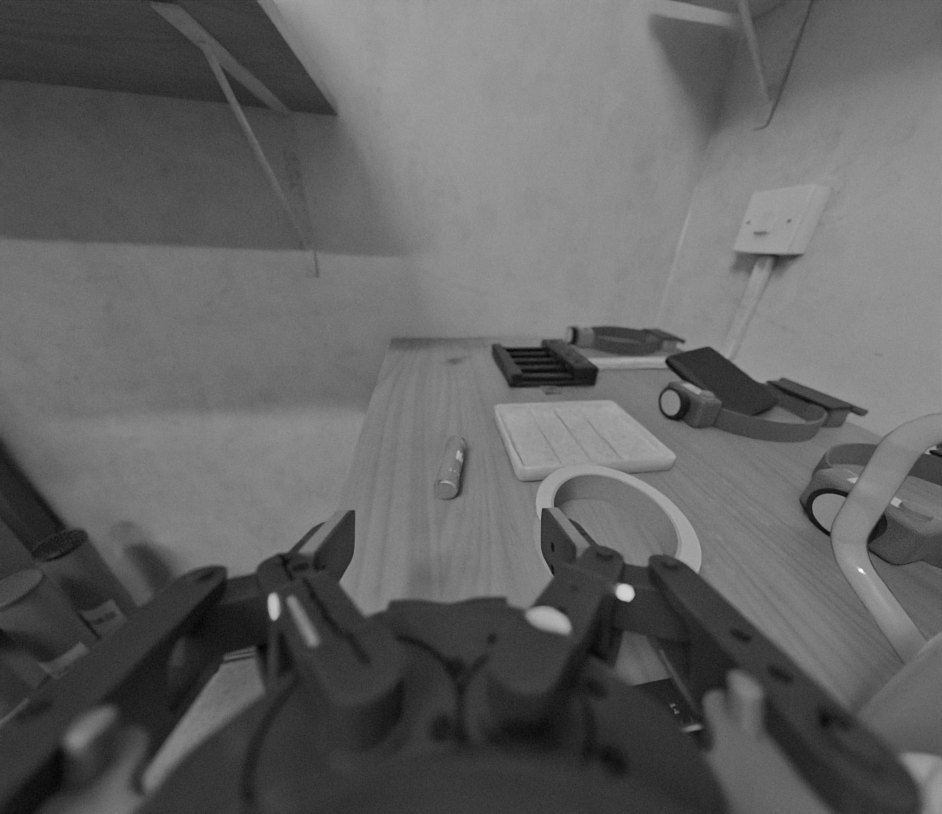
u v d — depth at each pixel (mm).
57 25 288
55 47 326
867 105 373
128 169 466
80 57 343
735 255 537
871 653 158
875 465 301
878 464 299
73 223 482
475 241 585
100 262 508
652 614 90
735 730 55
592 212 597
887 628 169
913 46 338
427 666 59
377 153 505
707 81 535
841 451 295
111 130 445
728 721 57
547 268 629
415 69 469
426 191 538
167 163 470
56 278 508
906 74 343
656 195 602
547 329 686
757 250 469
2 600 510
